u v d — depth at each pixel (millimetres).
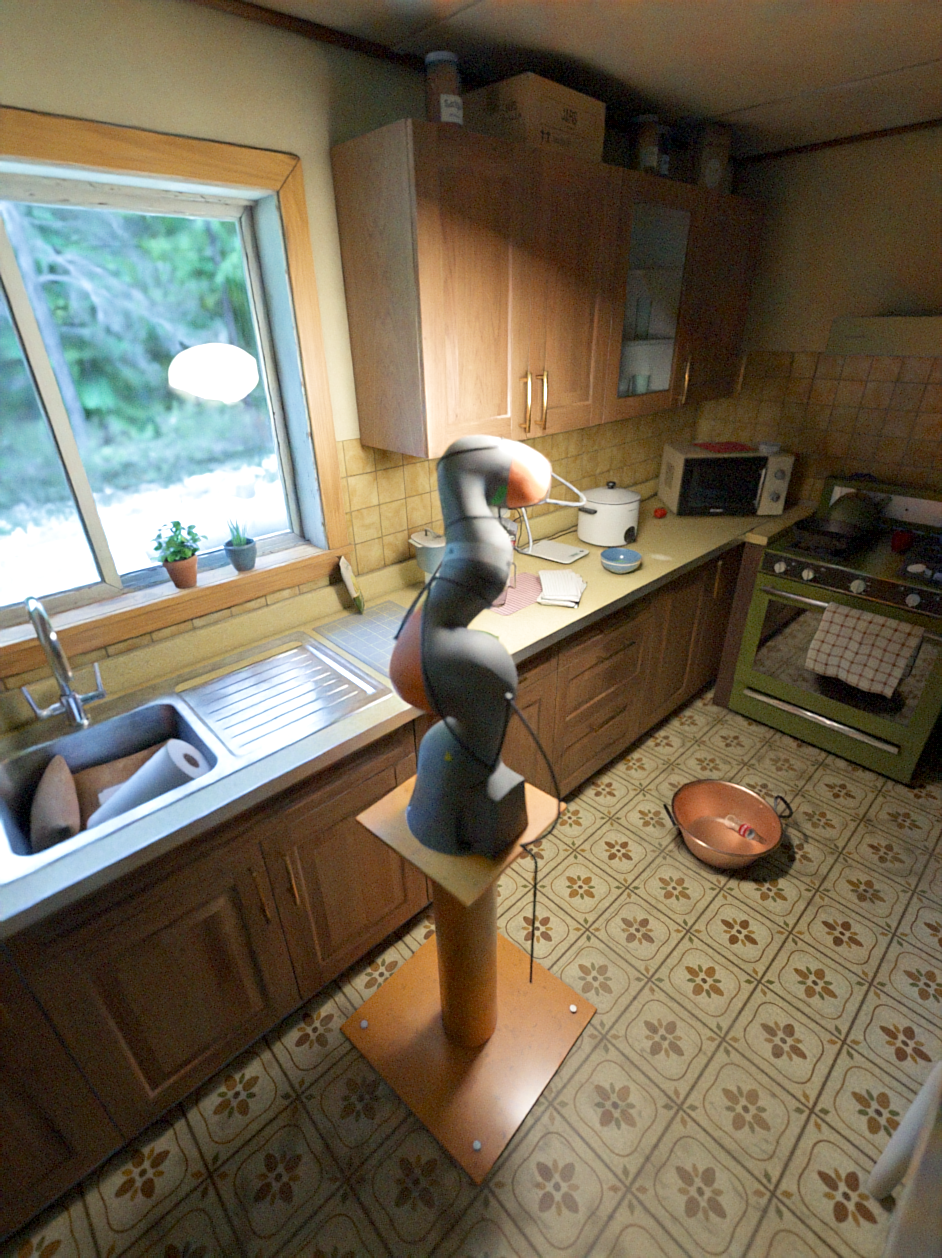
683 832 2110
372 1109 1481
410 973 1776
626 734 2507
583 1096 1496
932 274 2300
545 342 1756
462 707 1048
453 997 1496
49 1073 1151
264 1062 1581
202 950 1312
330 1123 1457
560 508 2612
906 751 2345
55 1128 1210
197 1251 1261
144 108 1211
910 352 2058
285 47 1342
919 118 2129
